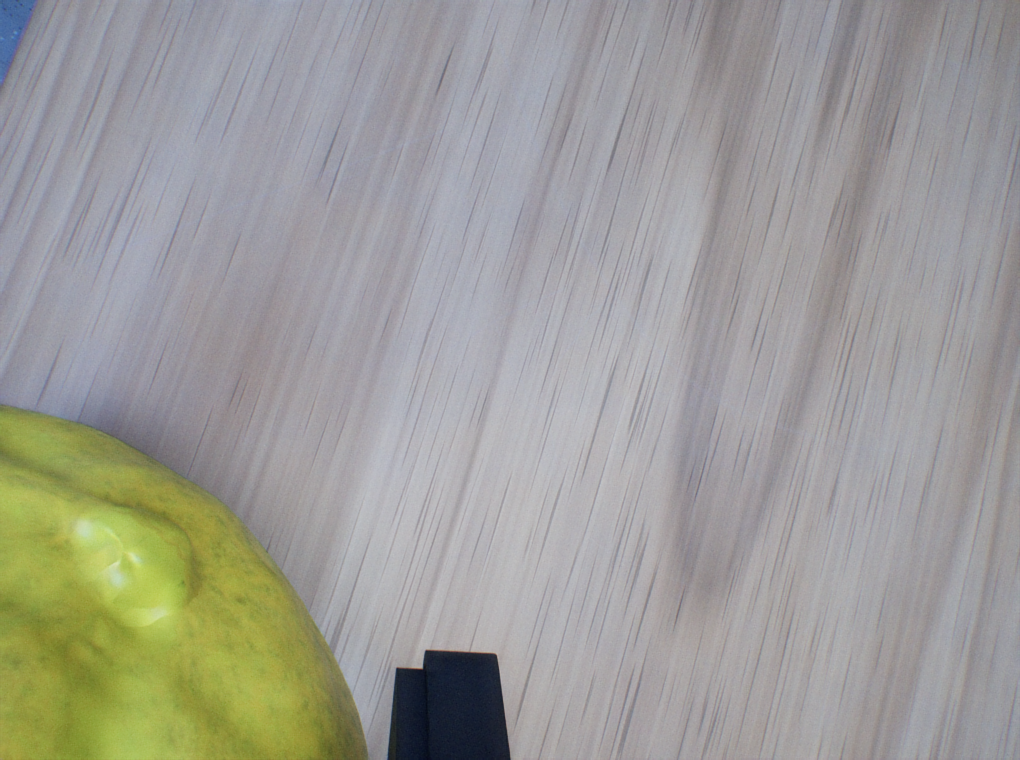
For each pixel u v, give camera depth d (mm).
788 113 240
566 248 224
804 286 235
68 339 200
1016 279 248
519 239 222
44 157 204
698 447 225
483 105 224
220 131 212
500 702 80
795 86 241
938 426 238
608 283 225
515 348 219
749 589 224
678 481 223
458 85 224
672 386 226
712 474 225
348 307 213
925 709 229
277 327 209
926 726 228
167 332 205
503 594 212
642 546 220
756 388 230
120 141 207
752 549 225
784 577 226
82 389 200
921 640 231
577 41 231
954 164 248
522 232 223
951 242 245
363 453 210
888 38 248
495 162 223
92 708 75
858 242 240
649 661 217
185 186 209
